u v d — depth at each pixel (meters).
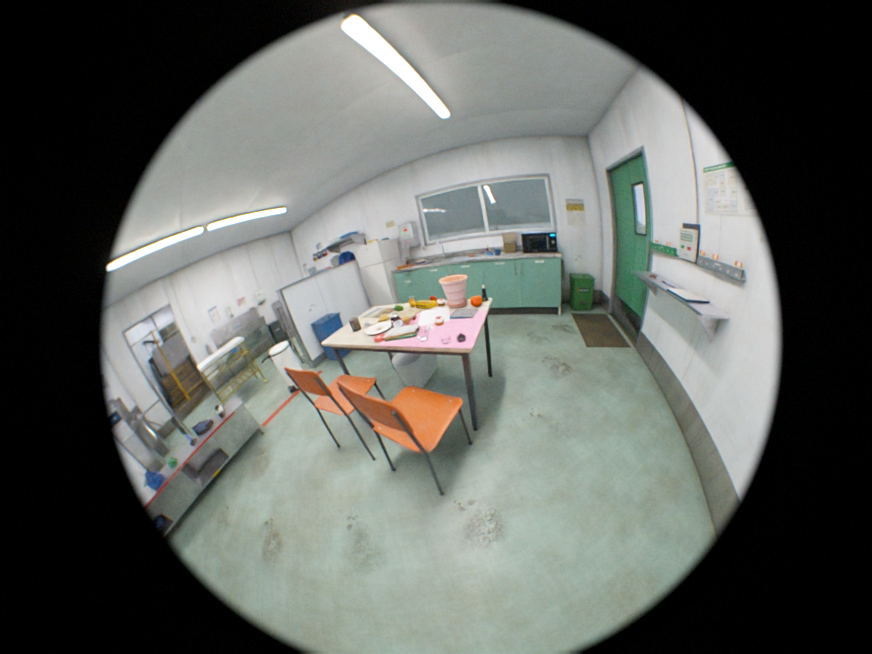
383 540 0.747
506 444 1.224
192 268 1.959
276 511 0.820
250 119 0.463
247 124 0.488
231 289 2.996
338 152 1.654
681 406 0.759
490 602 0.381
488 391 1.718
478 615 0.328
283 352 2.050
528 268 2.515
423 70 0.630
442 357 2.339
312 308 2.645
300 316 2.457
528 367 1.874
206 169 0.576
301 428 1.621
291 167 1.491
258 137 0.698
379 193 3.139
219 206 1.231
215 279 2.560
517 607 0.327
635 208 1.249
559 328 2.376
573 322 2.432
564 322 2.483
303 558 0.560
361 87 0.688
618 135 0.864
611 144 1.068
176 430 1.436
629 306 1.834
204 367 1.532
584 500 0.717
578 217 2.288
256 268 3.558
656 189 0.754
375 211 3.361
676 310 0.892
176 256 1.288
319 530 0.762
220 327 2.758
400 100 0.989
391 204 3.200
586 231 2.347
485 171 2.434
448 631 0.265
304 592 0.360
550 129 1.553
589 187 1.963
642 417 0.980
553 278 2.446
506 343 2.332
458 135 1.904
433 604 0.404
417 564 0.616
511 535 0.690
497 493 0.936
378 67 0.518
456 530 0.780
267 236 3.663
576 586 0.322
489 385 1.781
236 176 0.985
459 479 1.070
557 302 2.583
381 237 3.617
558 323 2.492
